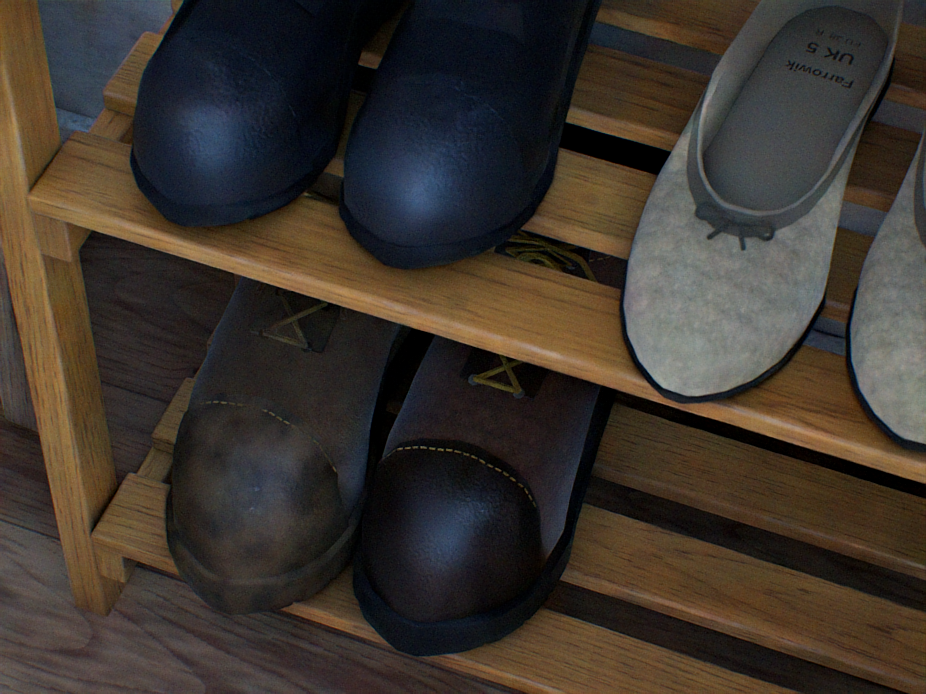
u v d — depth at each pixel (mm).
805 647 1180
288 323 1173
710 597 1198
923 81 1076
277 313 1174
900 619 1192
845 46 1072
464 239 969
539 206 1016
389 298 977
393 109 961
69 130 1416
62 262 1077
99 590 1265
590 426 1228
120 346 1419
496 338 966
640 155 1203
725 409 944
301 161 997
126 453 1364
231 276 1460
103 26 1354
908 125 1180
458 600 1130
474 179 955
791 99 1048
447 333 975
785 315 940
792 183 1015
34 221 1029
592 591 1307
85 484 1191
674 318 930
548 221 1011
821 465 1372
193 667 1267
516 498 1126
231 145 964
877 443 932
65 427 1152
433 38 978
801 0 1079
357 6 1049
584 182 1026
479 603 1139
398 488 1129
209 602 1171
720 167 1021
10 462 1358
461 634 1144
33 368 1122
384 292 980
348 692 1259
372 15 1071
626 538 1222
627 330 957
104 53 1371
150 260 1468
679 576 1207
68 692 1254
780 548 1331
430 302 977
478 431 1138
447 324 971
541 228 1015
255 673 1266
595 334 967
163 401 1391
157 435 1261
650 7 1106
